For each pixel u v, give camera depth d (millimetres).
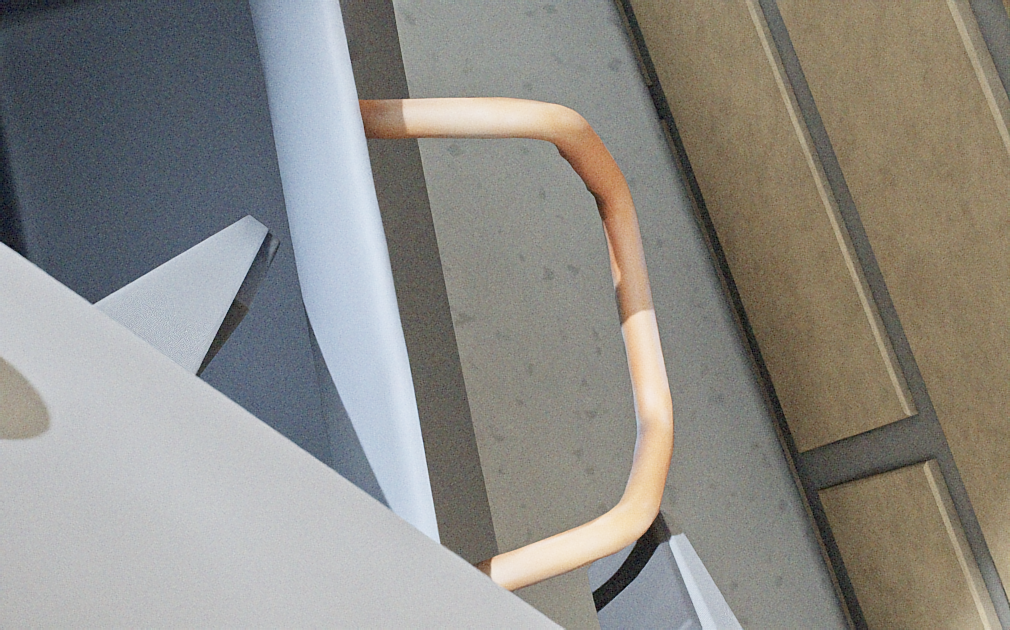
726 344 416
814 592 406
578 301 410
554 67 423
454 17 420
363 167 148
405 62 414
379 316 148
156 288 121
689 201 426
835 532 407
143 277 121
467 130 161
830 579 410
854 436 386
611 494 400
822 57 342
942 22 295
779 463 412
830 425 390
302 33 151
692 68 406
